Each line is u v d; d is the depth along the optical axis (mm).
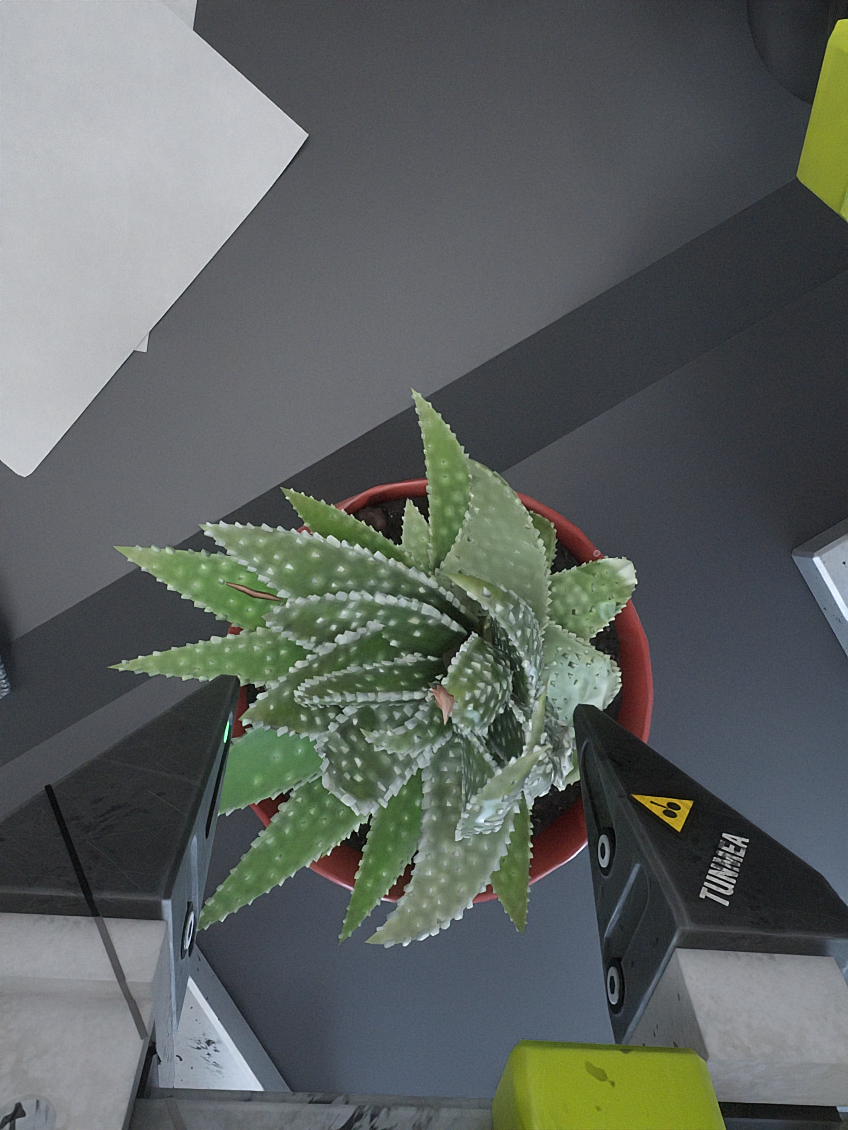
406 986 297
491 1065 300
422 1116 98
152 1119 94
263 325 277
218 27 270
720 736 292
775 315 281
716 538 287
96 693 285
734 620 289
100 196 271
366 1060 298
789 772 294
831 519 287
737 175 277
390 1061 299
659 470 284
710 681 291
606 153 276
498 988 297
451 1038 298
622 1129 87
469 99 273
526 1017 299
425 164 274
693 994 107
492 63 273
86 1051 95
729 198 278
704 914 112
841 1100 107
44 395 277
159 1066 110
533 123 274
